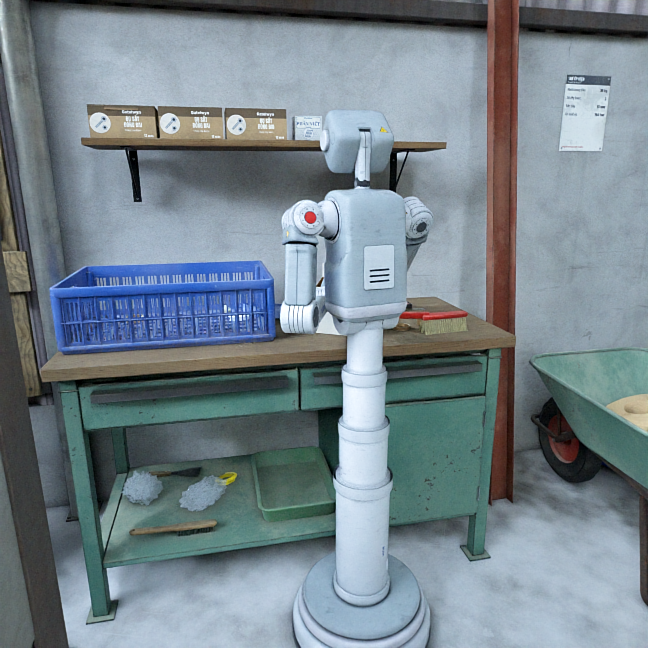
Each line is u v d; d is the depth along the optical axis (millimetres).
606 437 1715
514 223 2001
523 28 2050
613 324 2496
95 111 1608
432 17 1919
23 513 304
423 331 1668
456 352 1626
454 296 2281
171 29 1795
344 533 1402
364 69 1961
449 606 1625
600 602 1638
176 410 1469
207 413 1491
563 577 1743
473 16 1948
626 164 2294
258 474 2016
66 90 1775
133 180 1784
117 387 1418
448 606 1625
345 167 1231
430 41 1986
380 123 1217
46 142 1744
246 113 1701
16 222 1849
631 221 2373
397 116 2032
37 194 1741
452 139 2101
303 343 1548
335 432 1870
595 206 2314
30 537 312
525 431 2548
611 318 2485
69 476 2017
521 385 2474
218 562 1821
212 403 1487
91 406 1416
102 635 1527
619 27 2077
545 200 2256
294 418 2268
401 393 1608
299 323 1180
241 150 1872
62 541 1934
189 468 2052
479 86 2069
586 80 2154
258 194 1996
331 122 1197
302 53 1902
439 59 2010
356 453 1331
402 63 1985
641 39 2162
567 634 1522
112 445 2126
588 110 2189
